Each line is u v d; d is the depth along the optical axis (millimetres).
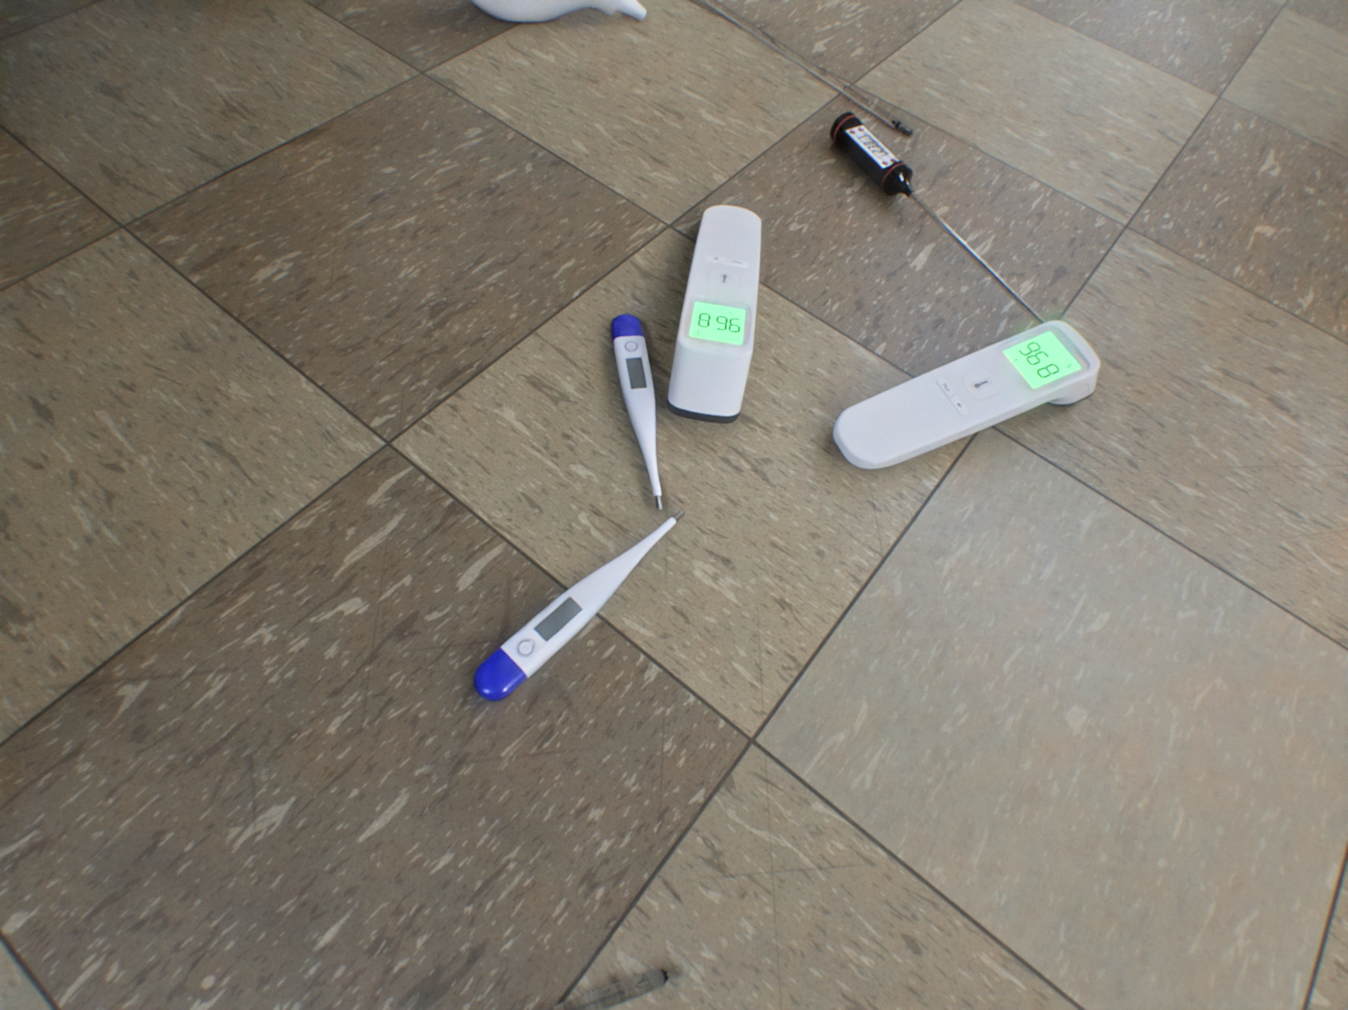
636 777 299
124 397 366
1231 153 563
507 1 537
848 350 425
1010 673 335
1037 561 366
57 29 511
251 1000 251
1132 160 546
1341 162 572
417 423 374
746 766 304
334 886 270
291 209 442
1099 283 474
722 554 352
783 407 400
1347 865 306
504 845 282
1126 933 286
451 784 291
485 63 533
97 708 293
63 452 348
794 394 405
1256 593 368
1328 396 442
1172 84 606
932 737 317
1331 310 482
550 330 413
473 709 306
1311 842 309
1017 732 322
